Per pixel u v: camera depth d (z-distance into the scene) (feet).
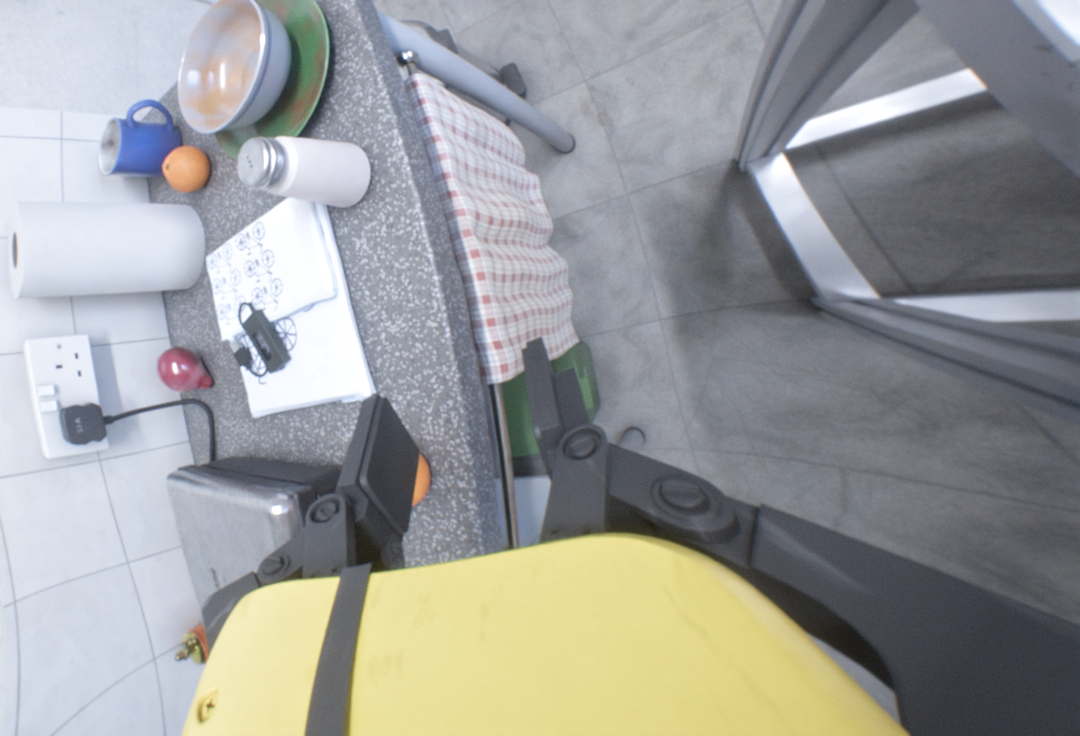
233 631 0.287
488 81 2.319
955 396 2.248
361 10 1.374
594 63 3.245
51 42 2.193
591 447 0.292
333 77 1.453
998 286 2.180
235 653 0.266
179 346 2.017
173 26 2.776
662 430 2.976
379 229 1.356
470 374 1.225
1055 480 2.173
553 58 3.507
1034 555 2.223
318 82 1.428
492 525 1.156
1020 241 2.156
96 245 1.693
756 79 1.434
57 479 1.732
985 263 2.191
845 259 2.110
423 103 1.823
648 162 3.017
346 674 0.210
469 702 0.178
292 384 1.589
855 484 2.423
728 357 2.688
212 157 1.952
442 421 1.215
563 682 0.171
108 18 2.466
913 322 1.543
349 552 0.344
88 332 2.011
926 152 2.256
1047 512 2.192
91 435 1.720
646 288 3.083
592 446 0.292
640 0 2.956
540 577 0.213
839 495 2.456
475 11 4.007
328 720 0.193
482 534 1.117
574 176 3.500
